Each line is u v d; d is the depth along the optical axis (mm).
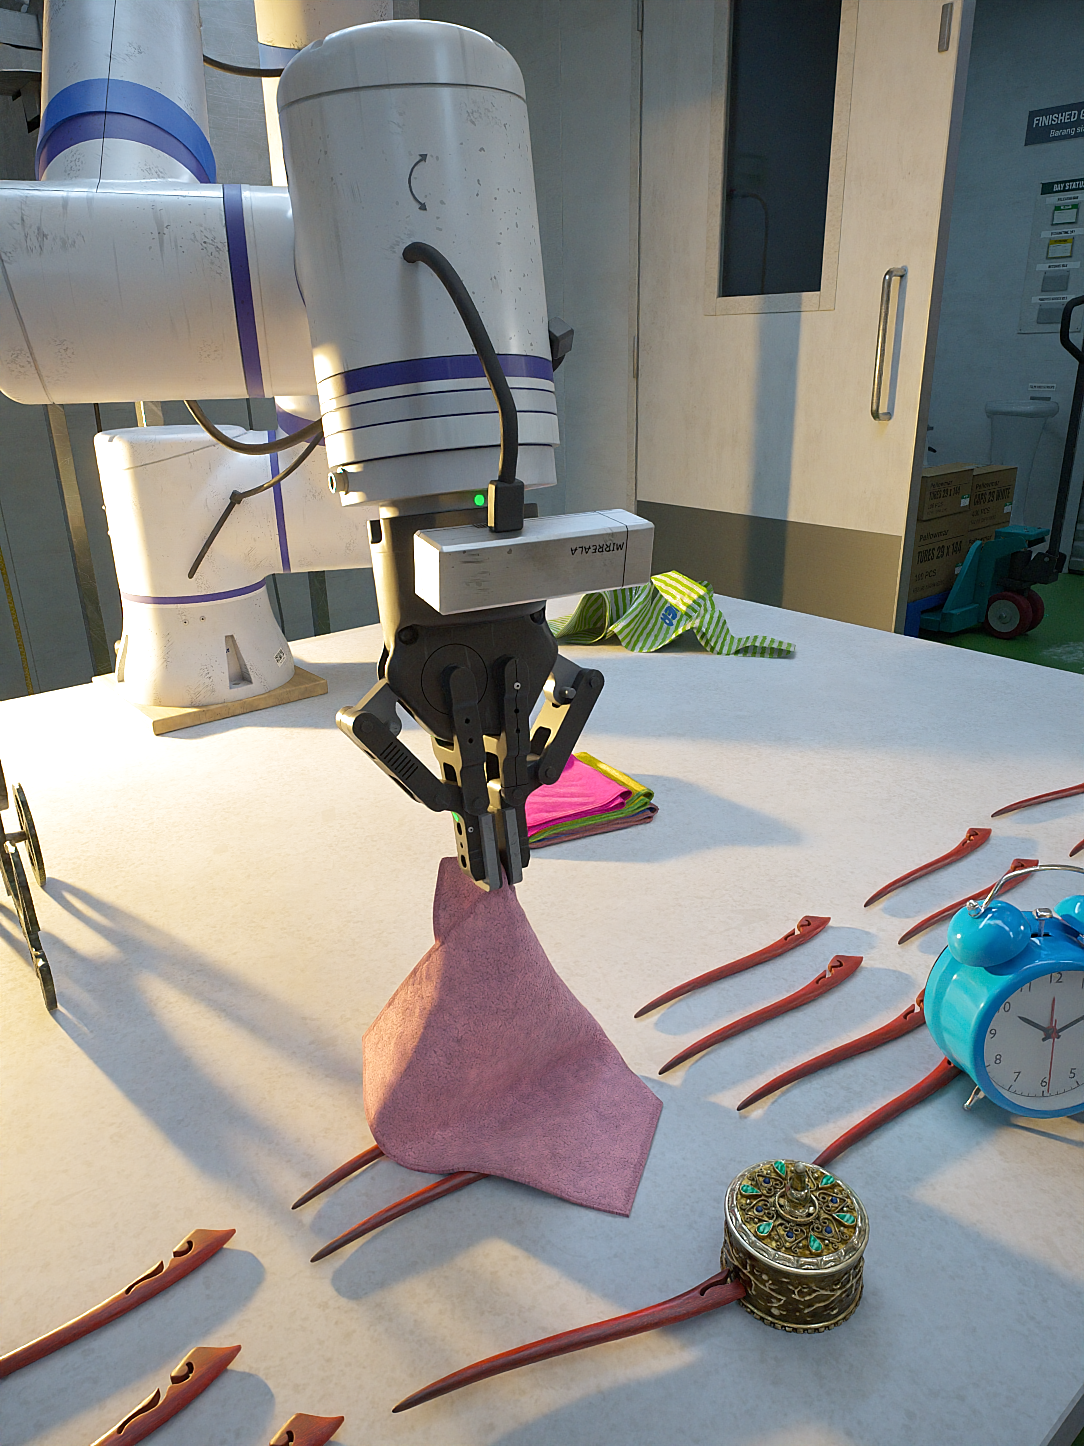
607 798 839
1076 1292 422
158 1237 457
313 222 382
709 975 627
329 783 932
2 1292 432
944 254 2131
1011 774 923
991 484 3968
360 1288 430
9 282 444
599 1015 603
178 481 1028
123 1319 419
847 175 2215
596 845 807
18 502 2839
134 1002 623
